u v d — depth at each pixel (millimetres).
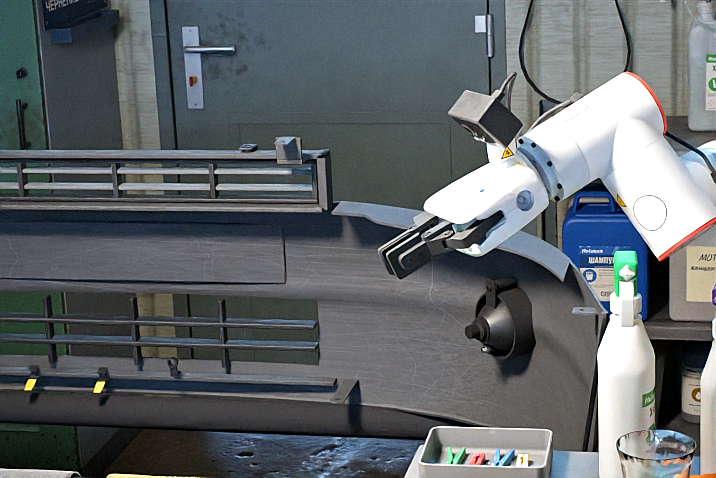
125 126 4342
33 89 3852
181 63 4267
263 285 2702
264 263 2687
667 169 1725
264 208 2588
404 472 4172
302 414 2682
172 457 4337
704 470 1930
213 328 4444
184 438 4459
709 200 1738
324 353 2697
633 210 1738
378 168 4225
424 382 2635
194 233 2700
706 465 1924
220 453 4347
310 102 4219
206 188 2626
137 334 2750
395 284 2630
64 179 3983
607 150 1732
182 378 2732
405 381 2650
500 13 4047
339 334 2686
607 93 1750
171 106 4297
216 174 2618
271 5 4174
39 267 2778
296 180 4282
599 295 3788
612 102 1740
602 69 4030
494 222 1691
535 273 2435
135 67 4294
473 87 4116
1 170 2696
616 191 1747
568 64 4045
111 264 2748
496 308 2466
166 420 2733
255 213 2666
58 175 3948
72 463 4091
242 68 4234
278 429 2695
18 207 2680
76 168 2676
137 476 2428
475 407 2583
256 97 4247
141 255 2731
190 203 2635
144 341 2745
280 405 2700
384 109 4181
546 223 4156
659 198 1719
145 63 4284
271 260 2683
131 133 4353
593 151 1726
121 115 4337
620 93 1746
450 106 4142
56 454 4095
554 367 2416
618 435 1919
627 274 1868
